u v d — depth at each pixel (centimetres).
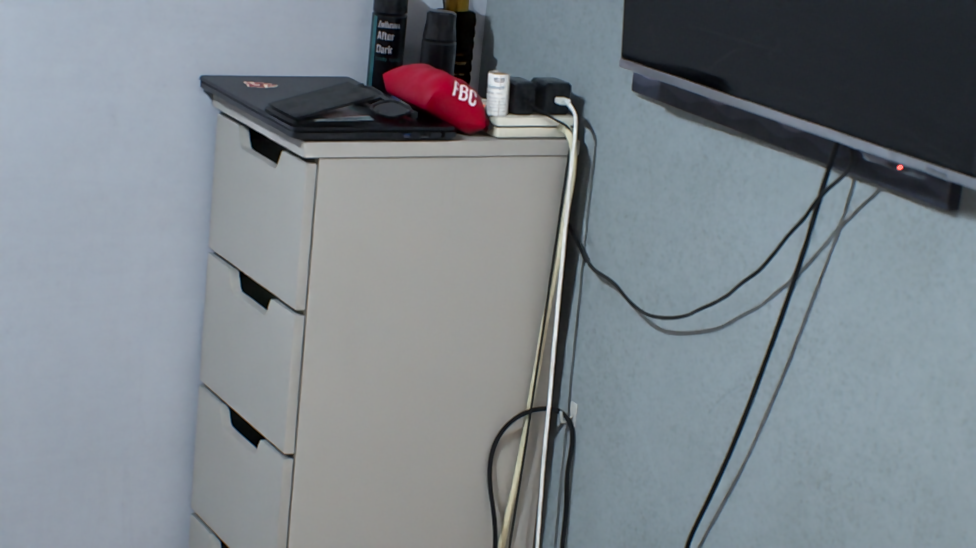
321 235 293.2
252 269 307.5
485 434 313.8
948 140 227.6
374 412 304.3
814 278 264.3
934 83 228.5
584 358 313.1
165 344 326.2
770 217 271.9
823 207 262.2
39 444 321.2
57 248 314.4
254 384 308.2
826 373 262.8
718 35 261.1
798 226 258.5
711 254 283.6
